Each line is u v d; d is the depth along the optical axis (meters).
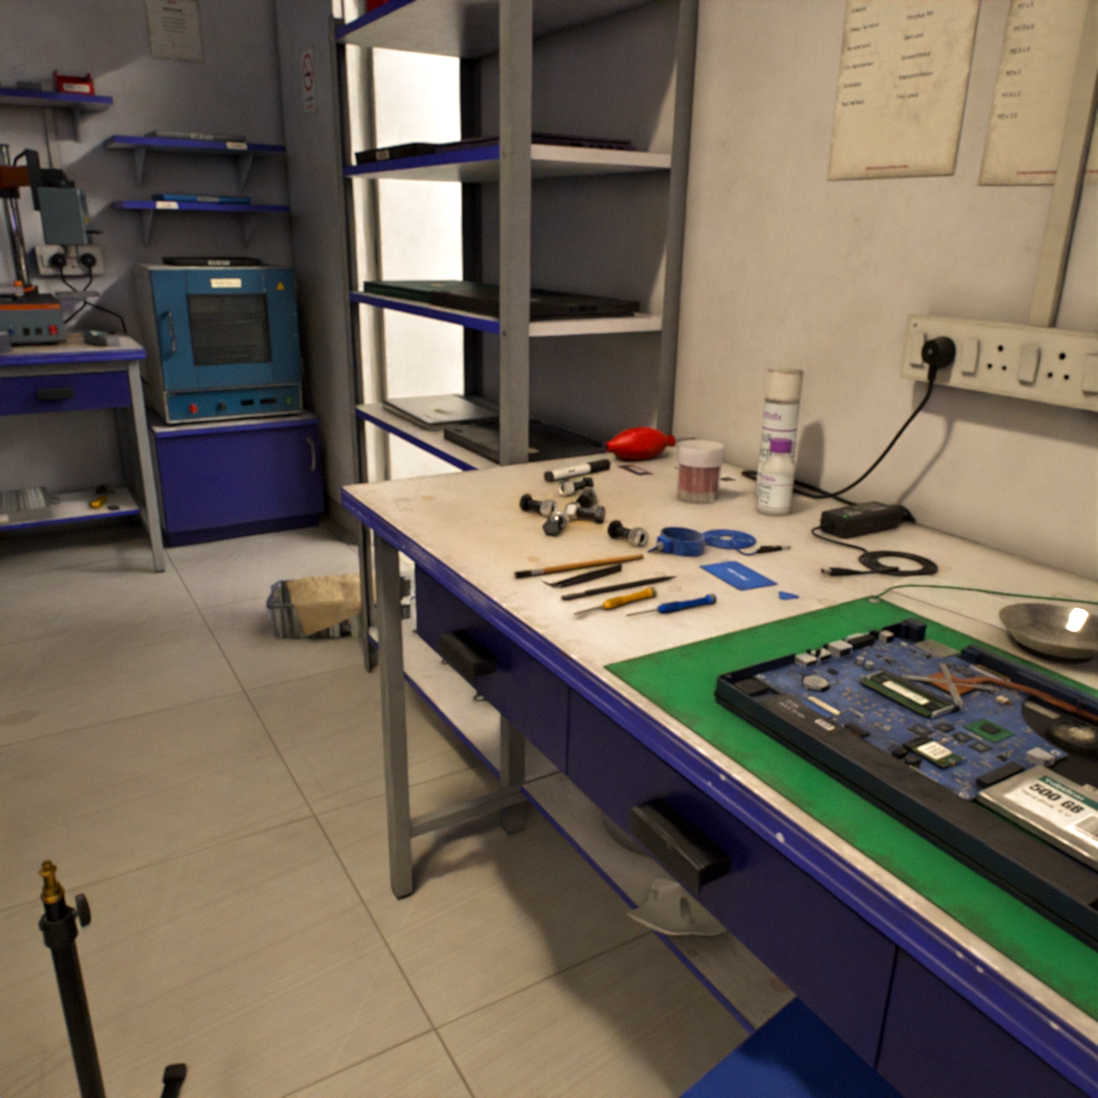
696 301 1.594
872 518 1.205
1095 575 1.065
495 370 2.287
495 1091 1.266
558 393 2.042
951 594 1.010
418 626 1.310
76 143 3.157
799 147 1.344
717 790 0.684
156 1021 1.366
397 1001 1.410
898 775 0.632
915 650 0.837
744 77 1.416
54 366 2.765
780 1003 1.220
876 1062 0.648
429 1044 1.337
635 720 0.768
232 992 1.420
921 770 0.651
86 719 2.190
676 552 1.118
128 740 2.104
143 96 3.218
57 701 2.269
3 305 2.752
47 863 0.845
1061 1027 0.465
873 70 1.215
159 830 1.795
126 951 1.496
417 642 2.350
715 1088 0.782
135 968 1.462
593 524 1.232
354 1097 1.254
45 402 2.780
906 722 0.715
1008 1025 0.492
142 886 1.643
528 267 1.457
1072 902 0.514
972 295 1.144
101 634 2.639
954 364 1.143
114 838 1.770
